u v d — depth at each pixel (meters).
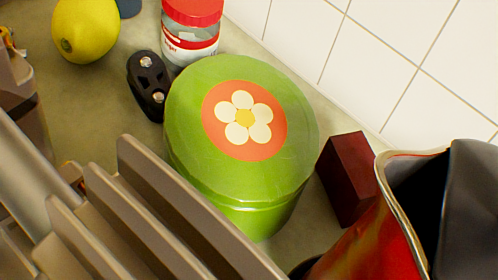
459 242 0.168
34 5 0.515
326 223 0.426
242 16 0.579
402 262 0.180
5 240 0.189
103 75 0.473
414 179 0.239
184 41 0.462
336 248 0.256
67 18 0.418
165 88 0.448
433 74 0.435
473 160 0.200
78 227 0.086
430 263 0.312
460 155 0.203
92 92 0.454
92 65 0.478
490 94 0.405
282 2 0.521
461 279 0.158
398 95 0.475
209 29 0.534
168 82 0.455
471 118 0.429
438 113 0.452
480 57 0.394
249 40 0.578
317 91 0.548
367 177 0.407
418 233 0.300
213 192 0.328
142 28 0.538
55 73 0.457
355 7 0.458
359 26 0.466
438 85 0.437
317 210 0.433
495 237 0.171
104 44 0.452
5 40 0.157
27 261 0.180
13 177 0.114
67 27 0.418
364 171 0.411
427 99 0.453
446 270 0.160
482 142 0.214
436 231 0.288
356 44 0.479
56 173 0.121
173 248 0.087
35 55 0.466
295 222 0.417
